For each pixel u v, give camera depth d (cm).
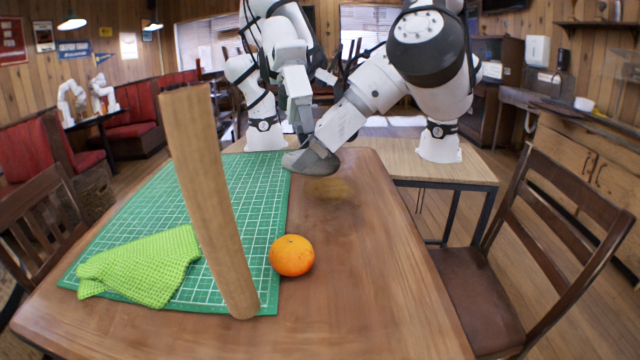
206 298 32.3
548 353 69.0
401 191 205.3
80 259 36.0
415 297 32.2
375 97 38.6
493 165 244.6
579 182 42.1
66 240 64.7
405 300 32.0
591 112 126.6
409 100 522.8
